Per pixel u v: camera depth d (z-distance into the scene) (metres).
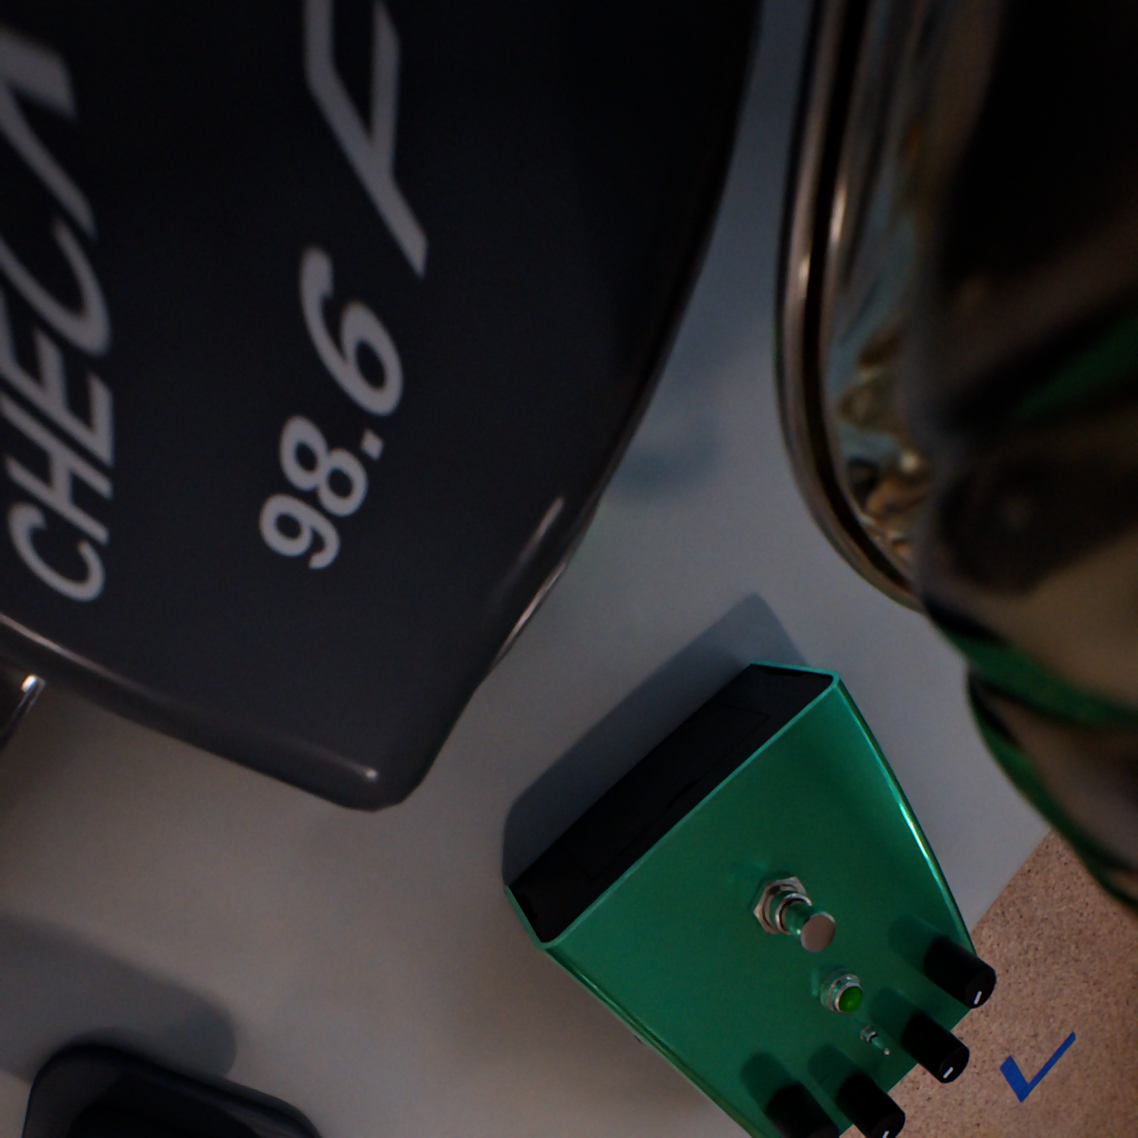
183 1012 0.180
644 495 0.136
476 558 0.064
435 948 0.192
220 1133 0.195
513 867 0.185
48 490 0.052
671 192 0.054
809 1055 0.188
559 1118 0.239
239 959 0.177
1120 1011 1.631
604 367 0.057
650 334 0.058
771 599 0.158
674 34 0.052
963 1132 1.667
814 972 0.172
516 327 0.054
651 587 0.150
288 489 0.056
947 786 0.206
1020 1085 1.645
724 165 0.056
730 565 0.150
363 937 0.184
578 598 0.148
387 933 0.186
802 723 0.133
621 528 0.140
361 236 0.050
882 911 0.167
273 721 0.068
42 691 0.126
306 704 0.069
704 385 0.127
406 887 0.180
